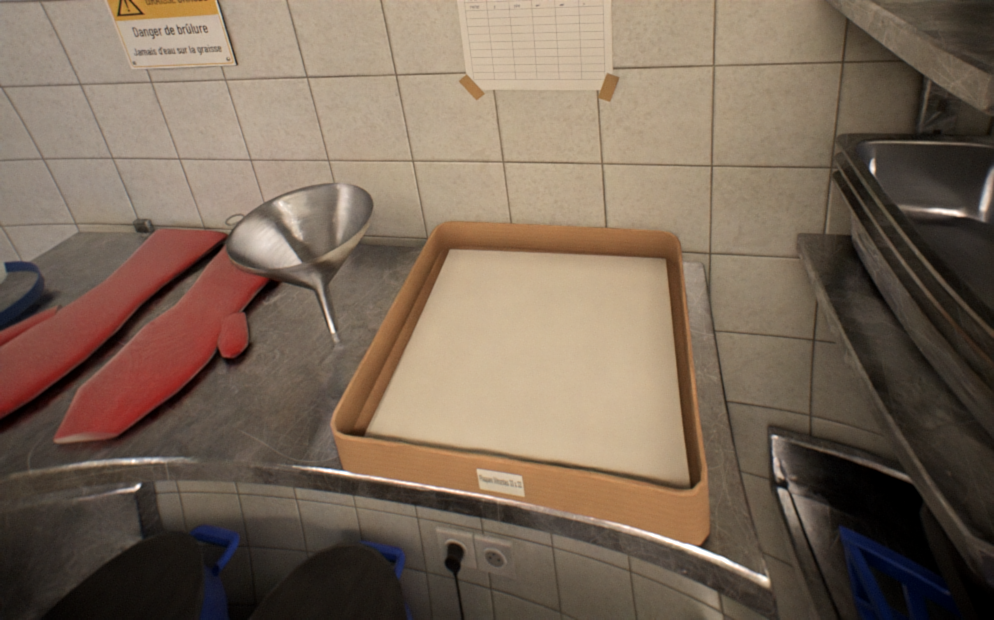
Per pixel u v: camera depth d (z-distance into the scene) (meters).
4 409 0.730
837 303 0.633
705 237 0.812
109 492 1.363
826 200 0.749
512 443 0.571
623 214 0.830
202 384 0.709
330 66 0.849
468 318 0.739
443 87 0.818
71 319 0.831
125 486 1.361
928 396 0.540
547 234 0.843
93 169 1.055
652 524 0.495
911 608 0.806
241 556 1.418
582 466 0.542
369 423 0.622
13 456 0.690
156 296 0.880
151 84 0.944
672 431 0.564
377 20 0.801
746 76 0.711
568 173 0.825
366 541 1.306
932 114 0.662
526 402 0.613
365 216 0.740
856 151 0.652
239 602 1.464
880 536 0.894
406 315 0.756
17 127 1.050
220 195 1.006
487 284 0.794
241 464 0.610
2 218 1.152
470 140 0.843
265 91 0.895
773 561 1.013
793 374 0.868
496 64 0.781
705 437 0.569
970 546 0.468
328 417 0.641
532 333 0.702
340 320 0.782
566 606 1.203
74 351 0.778
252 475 0.611
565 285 0.774
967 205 0.666
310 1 0.814
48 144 1.053
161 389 0.691
